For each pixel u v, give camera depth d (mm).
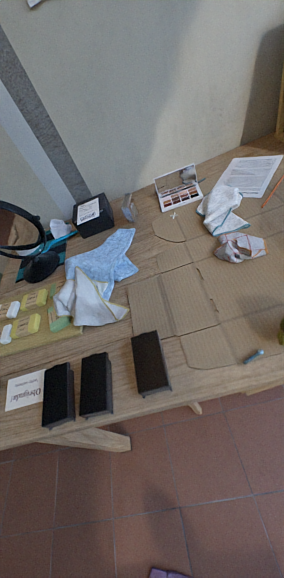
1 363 568
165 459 1040
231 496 898
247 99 700
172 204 700
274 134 743
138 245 658
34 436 429
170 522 914
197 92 669
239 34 592
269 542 800
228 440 1004
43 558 981
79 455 1173
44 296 627
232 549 819
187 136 752
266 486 882
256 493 880
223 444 1002
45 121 669
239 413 1048
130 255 644
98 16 536
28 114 652
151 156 783
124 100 659
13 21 524
